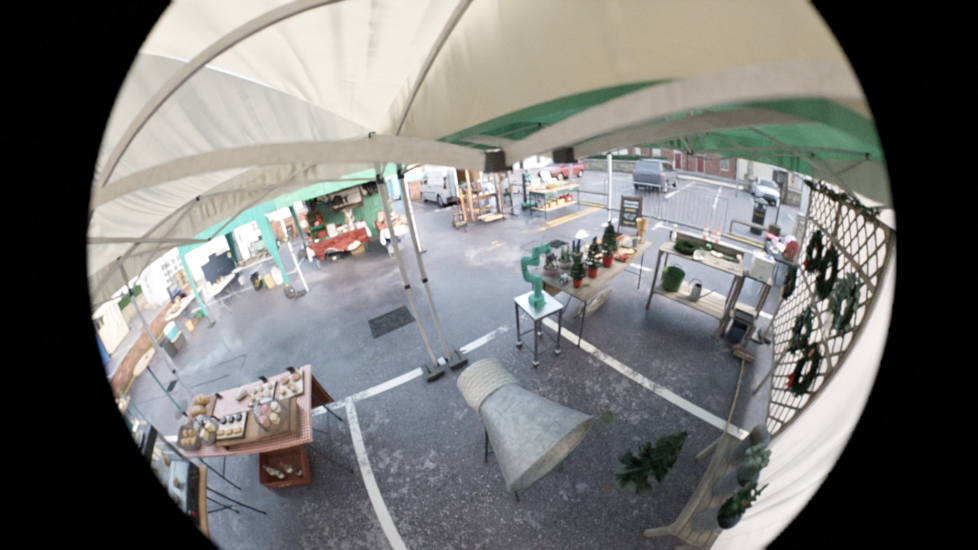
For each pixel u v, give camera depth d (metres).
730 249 1.779
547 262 2.330
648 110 0.135
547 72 0.229
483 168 0.299
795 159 0.773
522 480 0.690
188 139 0.320
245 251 7.222
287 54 0.317
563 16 0.168
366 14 0.258
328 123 1.045
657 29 0.103
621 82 0.161
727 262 1.702
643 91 0.130
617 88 0.232
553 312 1.941
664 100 0.120
